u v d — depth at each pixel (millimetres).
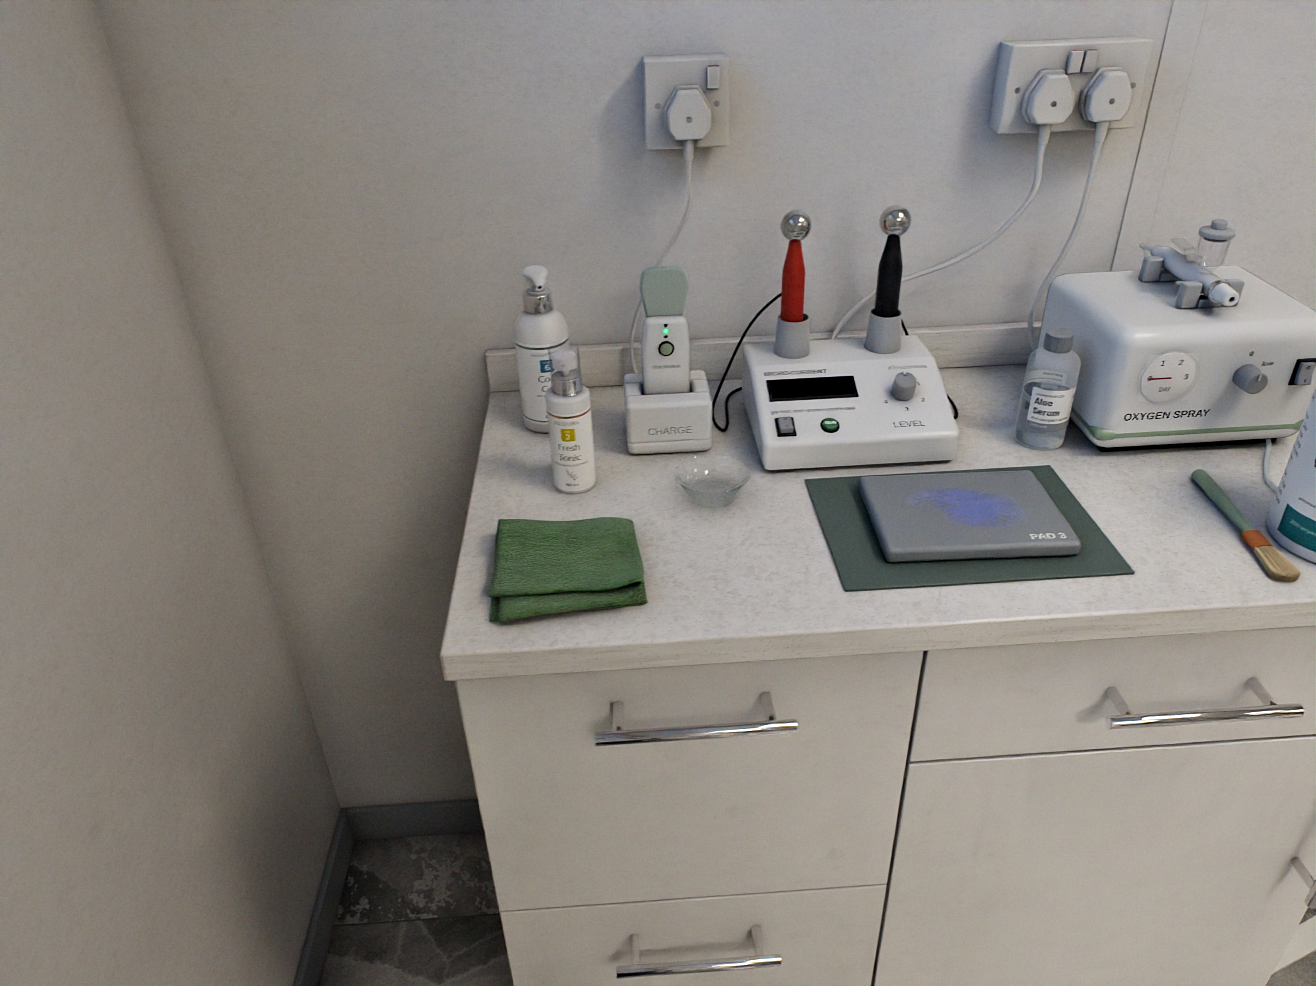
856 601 804
